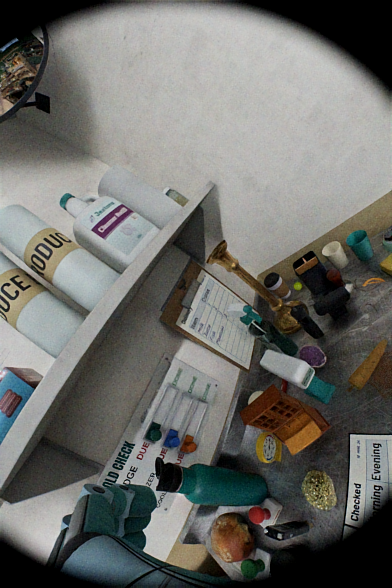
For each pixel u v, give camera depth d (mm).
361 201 313
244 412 245
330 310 334
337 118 216
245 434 369
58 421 248
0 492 72
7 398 136
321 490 140
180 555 189
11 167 388
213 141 395
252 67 214
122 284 205
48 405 123
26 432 104
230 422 372
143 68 280
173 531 218
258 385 447
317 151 294
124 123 430
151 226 338
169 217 386
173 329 432
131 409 315
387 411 150
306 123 260
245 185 459
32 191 396
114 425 288
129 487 69
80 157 537
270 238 556
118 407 307
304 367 234
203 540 210
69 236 401
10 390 141
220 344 429
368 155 231
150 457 277
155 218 390
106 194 381
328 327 350
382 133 180
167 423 322
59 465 185
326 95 193
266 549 127
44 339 202
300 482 190
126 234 308
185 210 326
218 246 461
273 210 477
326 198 366
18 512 137
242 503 194
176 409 340
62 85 348
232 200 516
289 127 286
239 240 625
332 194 349
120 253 300
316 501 135
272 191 434
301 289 510
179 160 480
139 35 209
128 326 385
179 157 471
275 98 249
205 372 423
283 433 245
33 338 202
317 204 392
